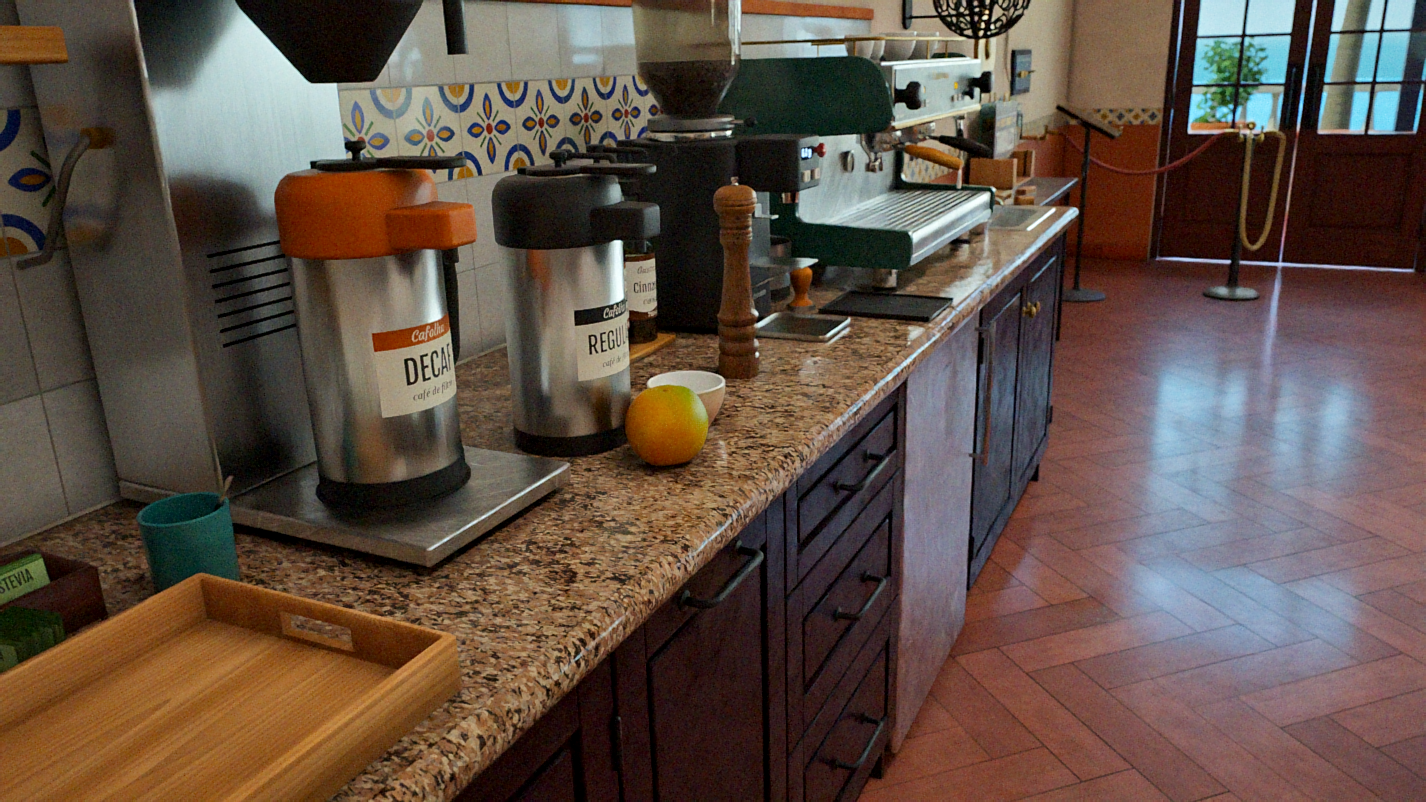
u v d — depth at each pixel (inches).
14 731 31.74
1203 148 236.01
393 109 62.74
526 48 73.39
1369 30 251.53
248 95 44.32
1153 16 267.28
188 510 41.27
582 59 79.54
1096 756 86.61
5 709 31.72
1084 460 148.66
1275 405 168.59
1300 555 119.28
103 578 41.97
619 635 38.58
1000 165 186.92
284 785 27.31
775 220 88.90
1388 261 263.03
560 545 43.58
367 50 40.45
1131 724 90.55
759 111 86.76
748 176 72.36
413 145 64.56
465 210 41.60
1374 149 257.64
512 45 71.99
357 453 43.73
